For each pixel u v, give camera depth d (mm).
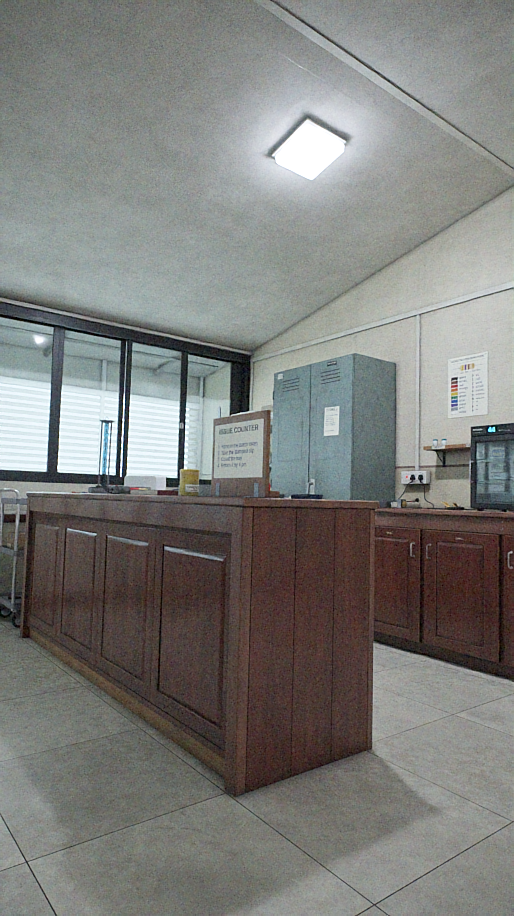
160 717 2242
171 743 2137
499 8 2417
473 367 3877
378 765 2005
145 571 2378
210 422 6744
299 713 1932
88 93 2768
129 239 3910
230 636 1833
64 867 1412
